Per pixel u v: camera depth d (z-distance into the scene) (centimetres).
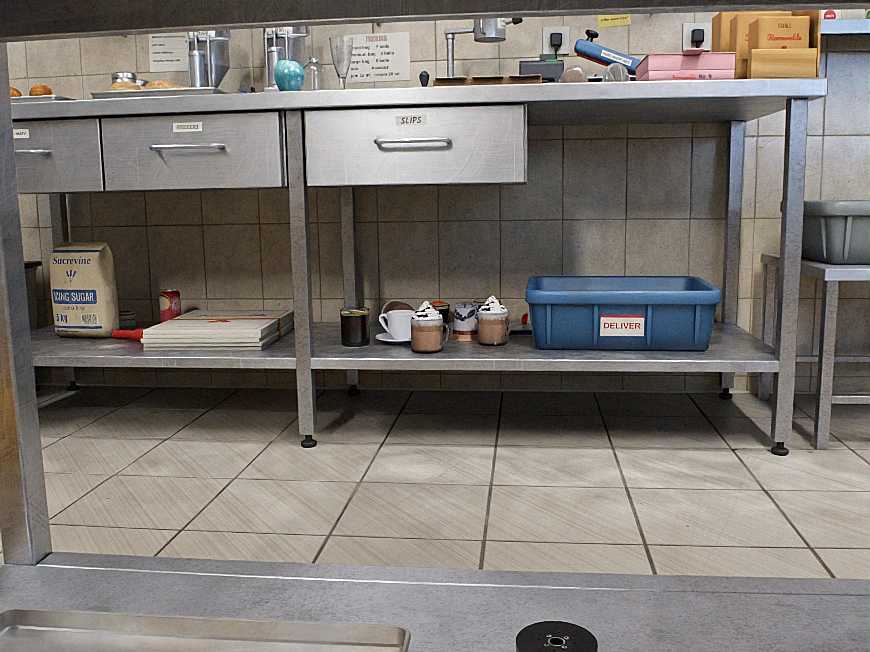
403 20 79.1
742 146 242.3
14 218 87.2
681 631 74.9
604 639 73.9
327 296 272.7
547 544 151.0
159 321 280.6
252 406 255.4
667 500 171.5
